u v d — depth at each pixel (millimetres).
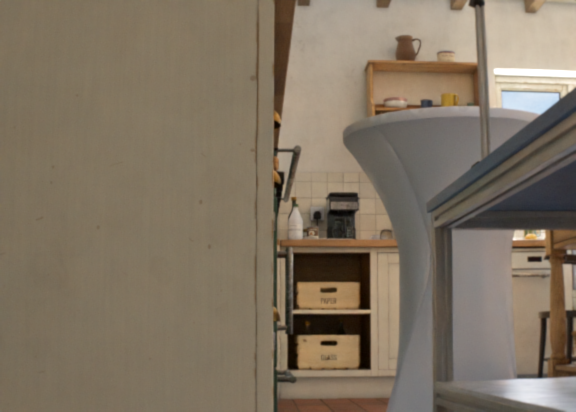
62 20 1120
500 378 3099
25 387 1056
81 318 1071
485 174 1988
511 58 6260
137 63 1117
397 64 6034
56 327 1068
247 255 1090
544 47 6283
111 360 1066
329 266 5989
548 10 6324
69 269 1078
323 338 5404
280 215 6029
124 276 1080
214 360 1071
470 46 6258
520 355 5388
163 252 1086
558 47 6289
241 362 1073
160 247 1087
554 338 3836
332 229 5890
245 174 1103
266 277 1088
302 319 5934
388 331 5386
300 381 5373
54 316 1070
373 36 6236
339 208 5750
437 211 2511
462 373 3120
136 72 1115
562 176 2010
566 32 6308
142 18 1125
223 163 1104
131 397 1061
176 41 1123
